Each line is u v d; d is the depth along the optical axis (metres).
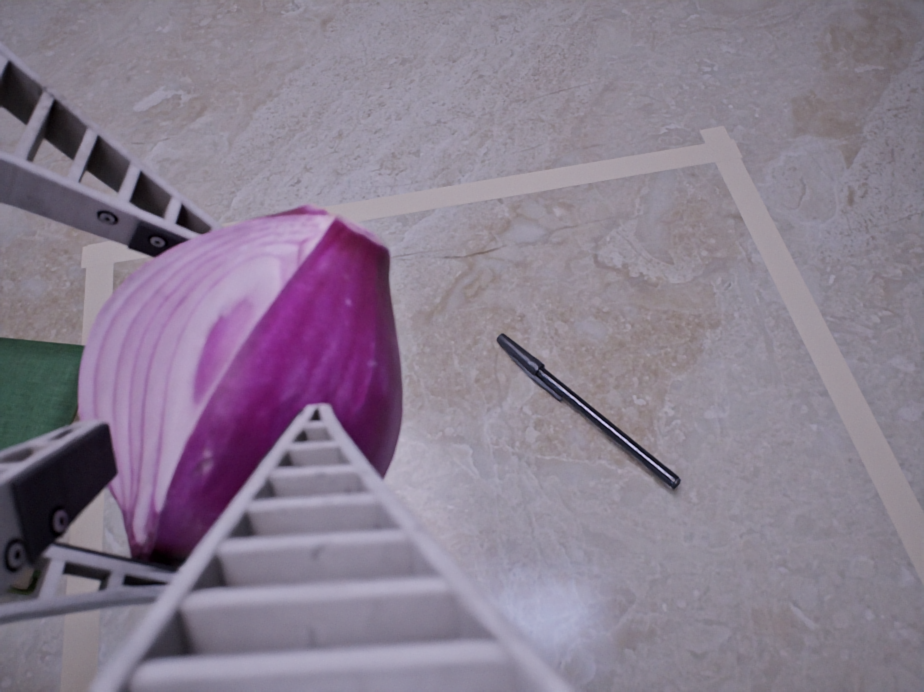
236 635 0.070
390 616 0.069
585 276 0.551
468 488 0.478
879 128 0.606
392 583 0.070
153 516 0.164
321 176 0.609
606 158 0.604
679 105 0.628
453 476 0.482
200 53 0.687
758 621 0.432
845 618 0.430
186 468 0.136
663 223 0.571
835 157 0.594
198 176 0.615
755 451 0.481
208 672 0.059
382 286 0.164
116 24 0.712
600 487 0.474
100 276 0.571
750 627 0.430
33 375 0.495
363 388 0.149
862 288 0.535
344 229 0.162
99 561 0.149
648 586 0.444
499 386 0.511
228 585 0.081
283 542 0.081
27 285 0.570
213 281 0.168
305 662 0.059
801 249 0.553
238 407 0.135
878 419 0.487
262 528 0.091
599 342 0.524
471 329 0.534
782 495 0.466
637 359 0.516
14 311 0.559
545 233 0.571
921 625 0.427
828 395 0.497
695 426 0.491
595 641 0.431
